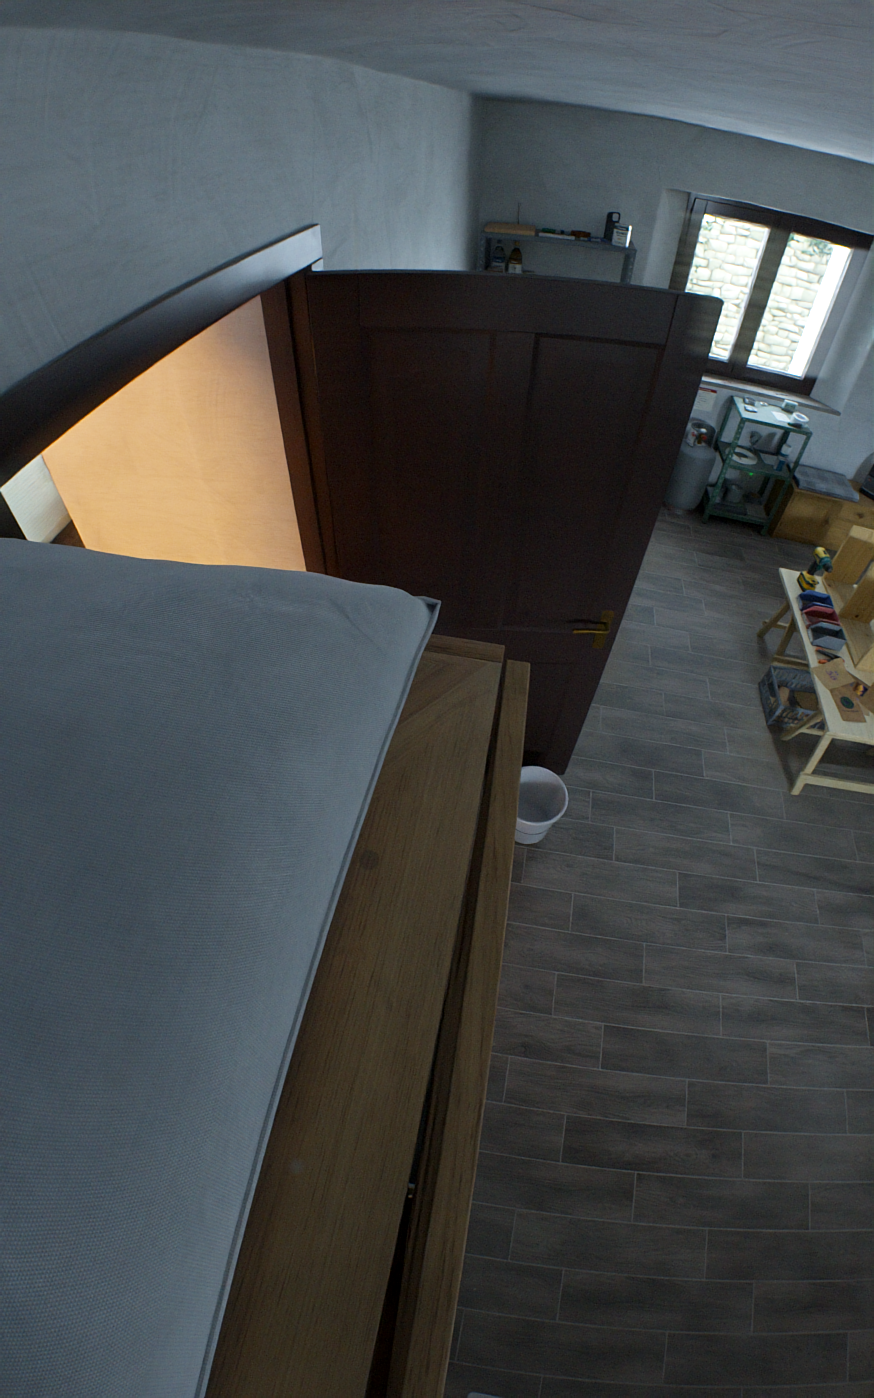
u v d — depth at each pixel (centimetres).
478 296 109.6
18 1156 11.9
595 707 294.2
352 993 26.9
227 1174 15.7
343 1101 23.8
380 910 29.6
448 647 41.4
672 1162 169.1
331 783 23.5
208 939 17.4
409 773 34.9
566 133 257.1
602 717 290.3
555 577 173.4
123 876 17.1
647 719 290.1
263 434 147.6
